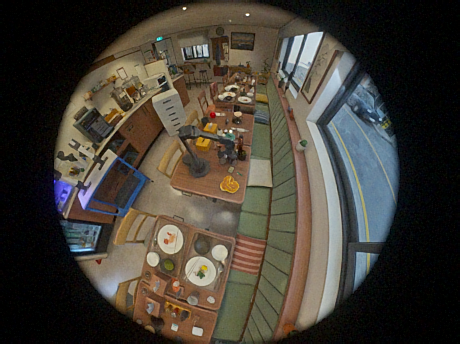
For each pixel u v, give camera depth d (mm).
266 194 1120
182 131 549
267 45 2017
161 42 3210
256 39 1931
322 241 415
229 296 659
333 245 356
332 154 598
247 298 642
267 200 1090
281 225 743
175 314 359
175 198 1548
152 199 1530
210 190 857
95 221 911
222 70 3046
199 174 913
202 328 353
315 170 635
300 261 449
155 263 559
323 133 708
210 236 686
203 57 2790
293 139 878
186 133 541
